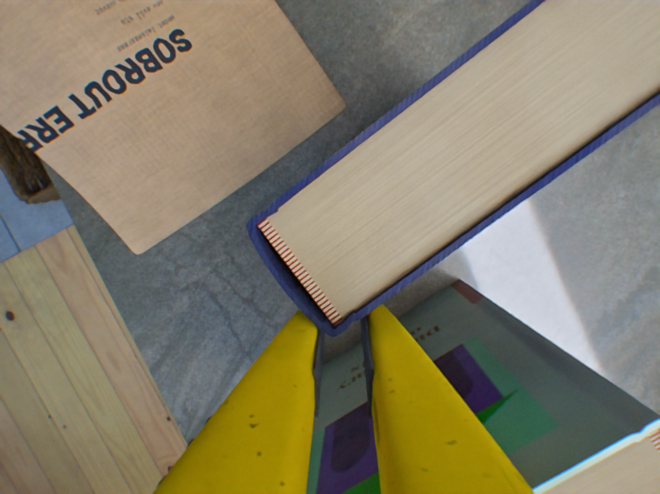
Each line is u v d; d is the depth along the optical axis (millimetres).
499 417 152
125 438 1280
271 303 341
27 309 1254
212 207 336
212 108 318
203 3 303
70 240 1225
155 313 347
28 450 1301
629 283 325
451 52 314
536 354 175
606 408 127
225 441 73
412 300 335
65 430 1288
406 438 74
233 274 341
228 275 341
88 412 1278
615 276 325
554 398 144
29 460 1304
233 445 72
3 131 986
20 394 1283
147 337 350
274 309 342
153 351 351
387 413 83
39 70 265
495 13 310
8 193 1215
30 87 268
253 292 341
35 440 1296
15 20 248
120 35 280
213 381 351
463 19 312
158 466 1284
